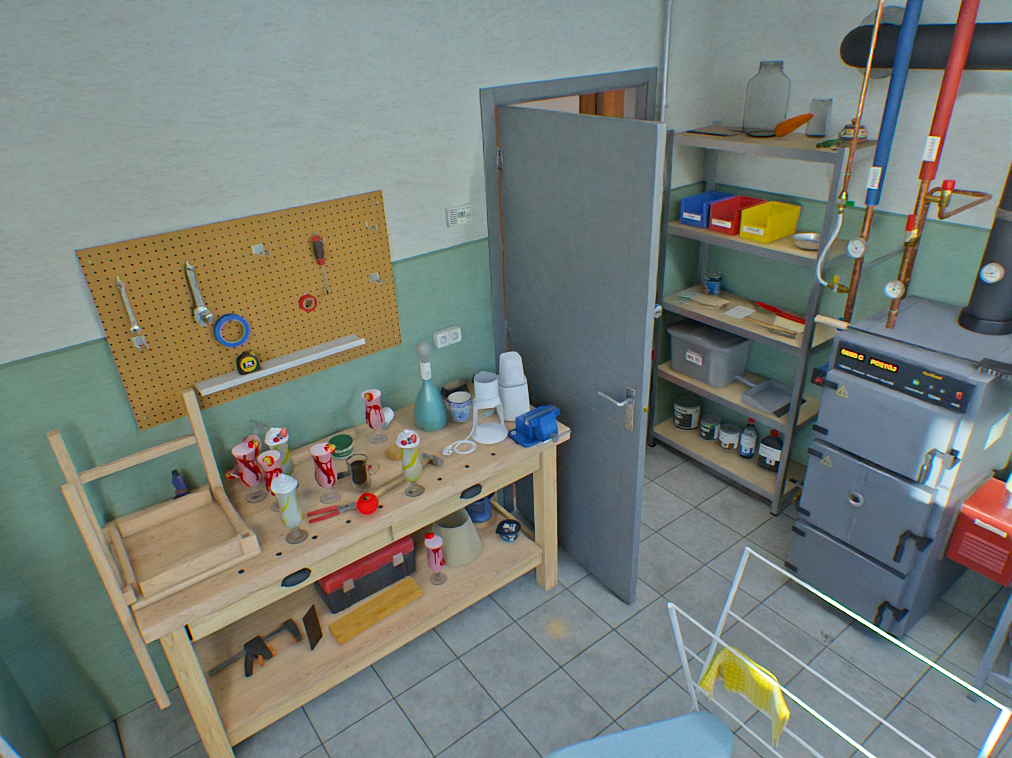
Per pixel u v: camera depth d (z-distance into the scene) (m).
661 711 2.498
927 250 2.761
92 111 1.862
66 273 1.964
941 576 2.691
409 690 2.635
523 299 2.880
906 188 2.750
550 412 2.533
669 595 2.991
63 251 1.940
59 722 2.457
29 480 2.104
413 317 2.749
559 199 2.473
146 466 2.310
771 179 3.216
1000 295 2.332
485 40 2.497
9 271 1.880
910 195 2.746
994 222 2.298
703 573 3.096
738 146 2.914
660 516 3.460
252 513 2.294
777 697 1.400
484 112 2.590
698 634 2.796
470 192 2.697
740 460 3.649
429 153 2.526
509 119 2.575
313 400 2.609
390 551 2.731
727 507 3.494
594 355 2.592
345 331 2.558
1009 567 2.357
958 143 2.553
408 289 2.686
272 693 2.372
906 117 2.667
